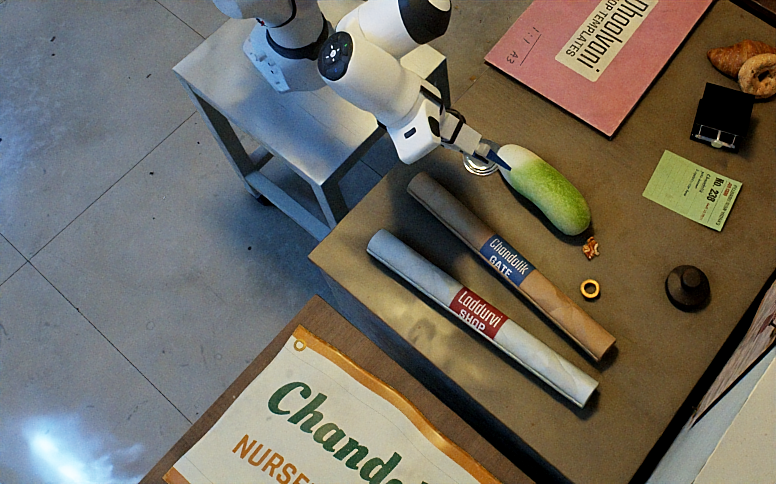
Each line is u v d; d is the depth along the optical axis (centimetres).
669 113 166.2
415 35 123.9
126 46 277.4
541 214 156.2
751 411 72.7
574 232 150.5
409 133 125.2
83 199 251.5
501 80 170.0
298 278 239.6
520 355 139.9
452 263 151.7
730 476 70.3
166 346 230.6
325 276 157.7
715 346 144.5
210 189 252.9
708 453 76.5
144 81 271.0
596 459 136.0
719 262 151.6
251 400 148.1
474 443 144.7
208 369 227.6
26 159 257.9
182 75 188.7
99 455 217.4
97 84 270.5
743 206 156.7
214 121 206.5
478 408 147.8
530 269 146.4
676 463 103.3
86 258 242.7
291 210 227.1
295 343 152.7
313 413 147.1
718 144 156.1
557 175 151.8
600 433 137.8
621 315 147.1
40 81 271.2
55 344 231.0
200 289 238.2
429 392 148.8
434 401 148.1
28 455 217.5
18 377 226.8
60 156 258.3
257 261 242.1
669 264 151.5
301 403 147.9
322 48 121.7
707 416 106.4
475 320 142.4
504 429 145.1
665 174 159.8
